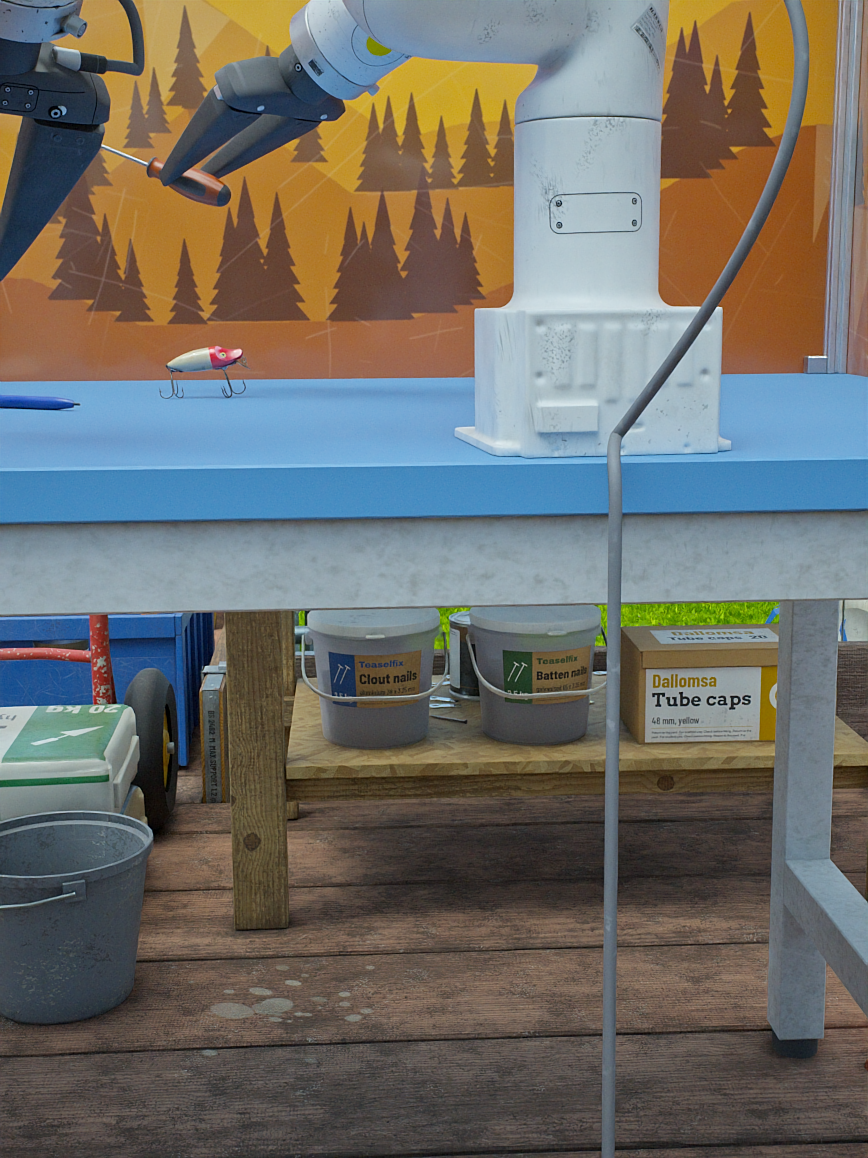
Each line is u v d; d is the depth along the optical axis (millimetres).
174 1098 1614
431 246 1567
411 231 1563
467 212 1563
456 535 802
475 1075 1654
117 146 1532
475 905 2110
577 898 2132
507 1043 1724
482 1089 1625
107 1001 1801
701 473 793
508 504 790
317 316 1572
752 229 692
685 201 1574
